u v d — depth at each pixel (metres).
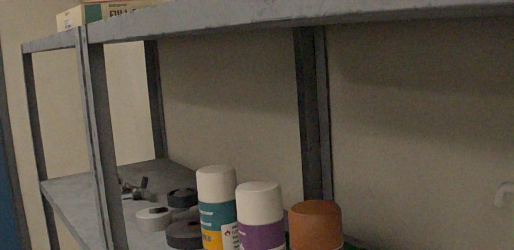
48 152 2.704
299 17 0.339
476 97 0.767
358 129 1.013
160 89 1.863
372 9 0.281
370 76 0.962
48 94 2.673
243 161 1.428
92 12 0.973
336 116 1.064
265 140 1.314
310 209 0.629
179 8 0.496
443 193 0.852
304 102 1.083
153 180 1.618
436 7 0.244
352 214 1.066
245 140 1.400
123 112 2.315
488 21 0.726
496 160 0.752
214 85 1.506
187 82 1.664
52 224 1.742
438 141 0.846
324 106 1.083
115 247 0.909
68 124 2.746
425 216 0.894
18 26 2.549
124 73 2.220
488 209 0.776
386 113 0.941
